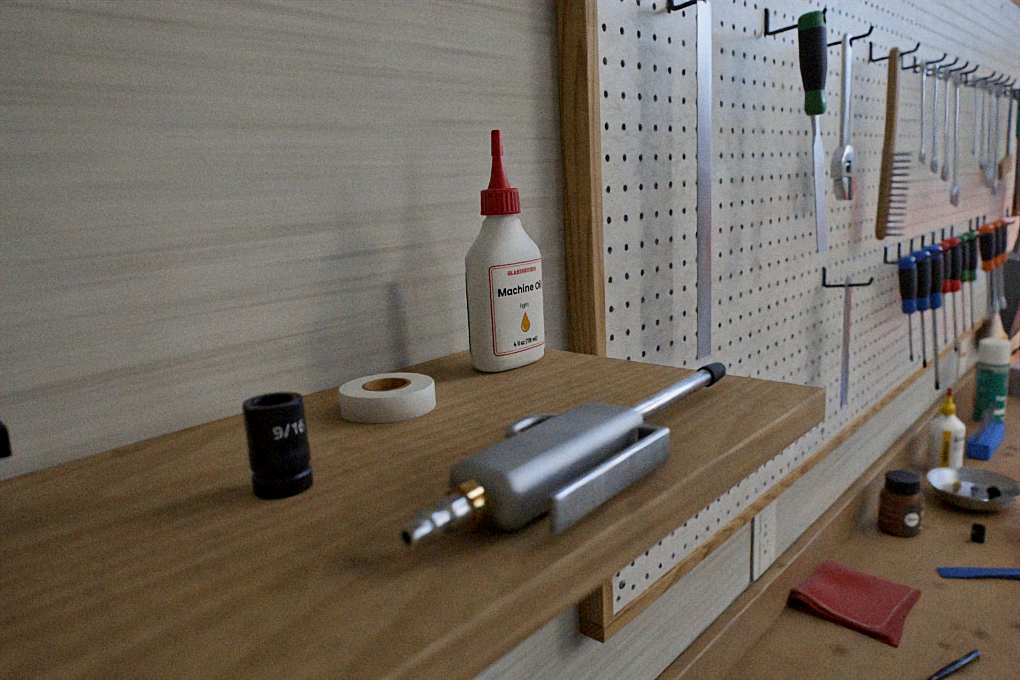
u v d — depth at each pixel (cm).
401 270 48.9
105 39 34.3
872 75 106.8
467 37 51.1
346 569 23.4
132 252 36.2
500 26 53.3
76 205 34.2
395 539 25.2
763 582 99.4
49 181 33.3
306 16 41.8
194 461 33.9
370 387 40.7
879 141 112.4
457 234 52.4
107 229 35.3
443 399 41.6
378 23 45.5
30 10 32.0
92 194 34.6
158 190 36.8
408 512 27.3
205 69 37.9
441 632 19.8
